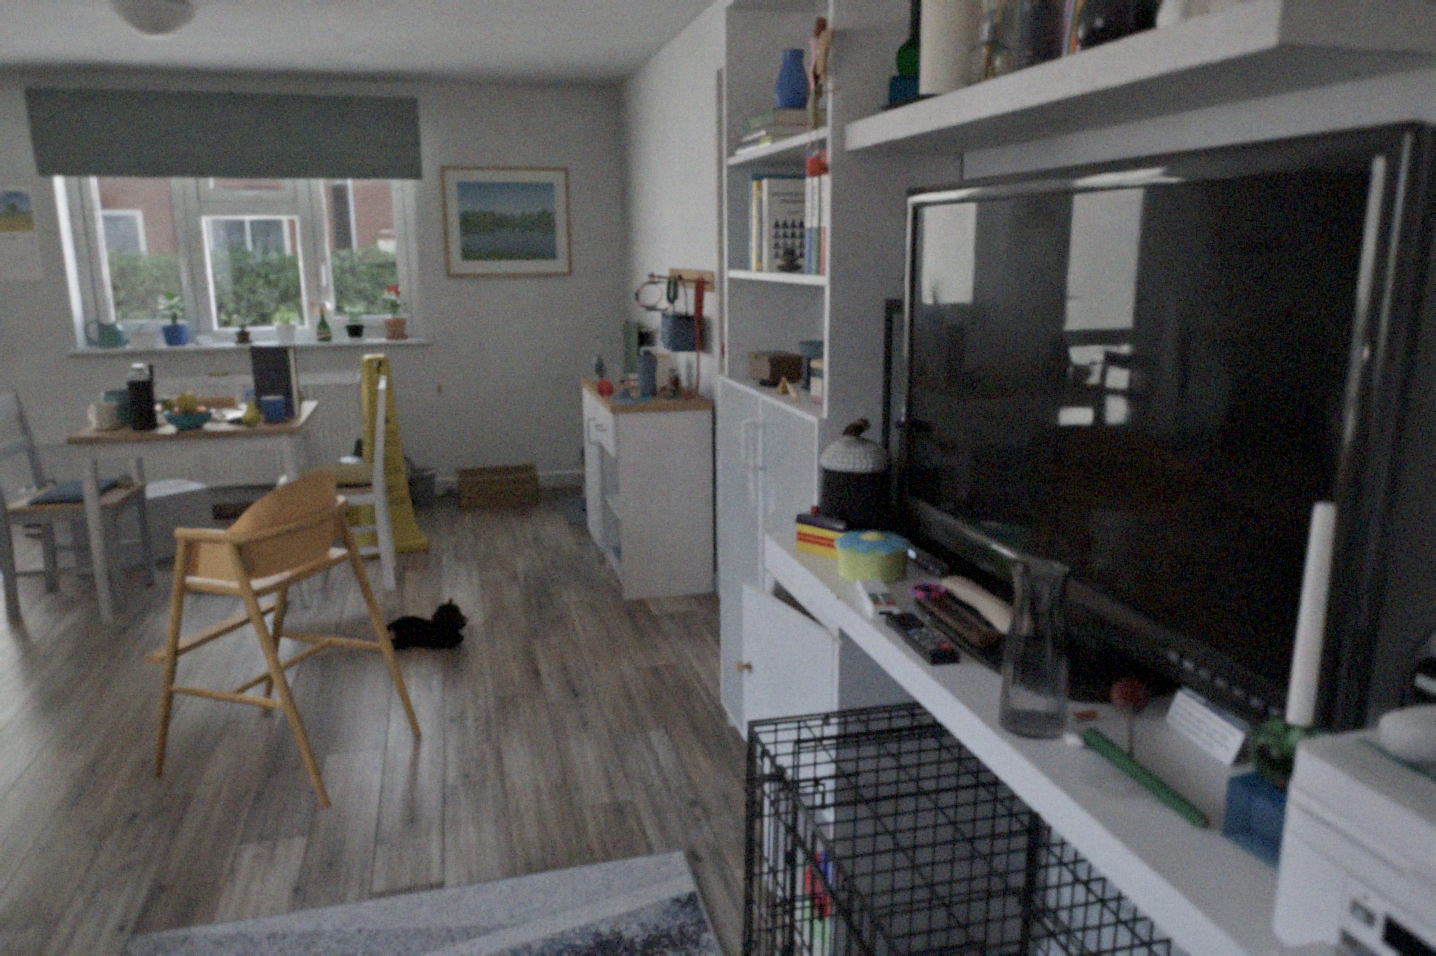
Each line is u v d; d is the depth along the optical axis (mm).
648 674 3479
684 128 4376
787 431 2328
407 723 3133
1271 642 1113
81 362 5455
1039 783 1163
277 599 3081
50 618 4059
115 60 4859
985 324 1658
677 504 4188
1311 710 971
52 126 5134
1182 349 1219
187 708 3248
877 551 1797
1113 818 1069
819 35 1969
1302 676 965
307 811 2646
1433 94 1103
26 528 5243
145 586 4438
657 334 5206
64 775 2838
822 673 1846
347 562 4756
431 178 5707
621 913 2210
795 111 2484
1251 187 1100
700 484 4196
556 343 6067
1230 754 1176
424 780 2796
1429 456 1134
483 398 6025
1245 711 1147
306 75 5317
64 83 5179
